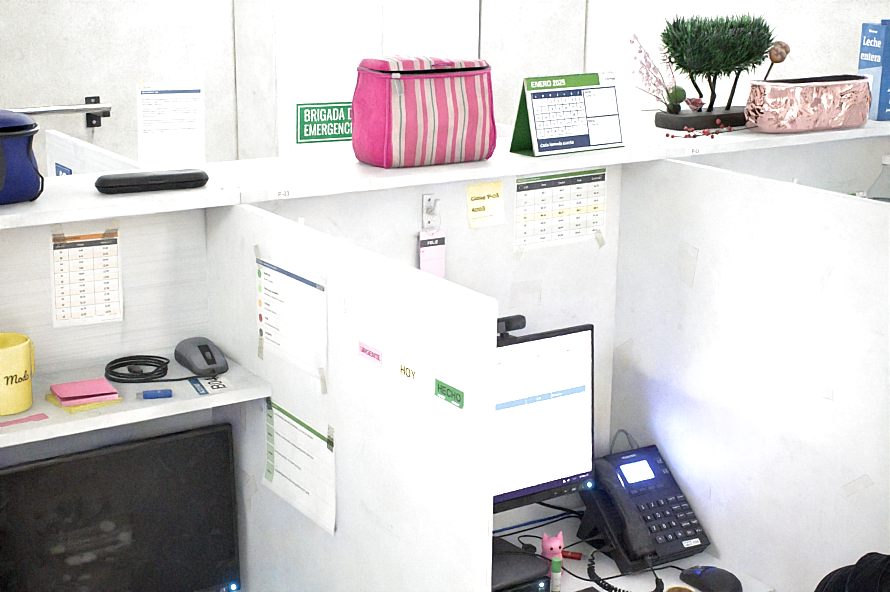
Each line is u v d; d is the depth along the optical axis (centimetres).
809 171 284.6
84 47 397.3
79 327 203.7
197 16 414.1
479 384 152.9
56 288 200.3
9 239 195.0
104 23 398.9
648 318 255.0
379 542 177.6
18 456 202.9
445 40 429.5
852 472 218.9
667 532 245.2
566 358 235.4
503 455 231.1
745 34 272.7
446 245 237.4
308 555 196.0
